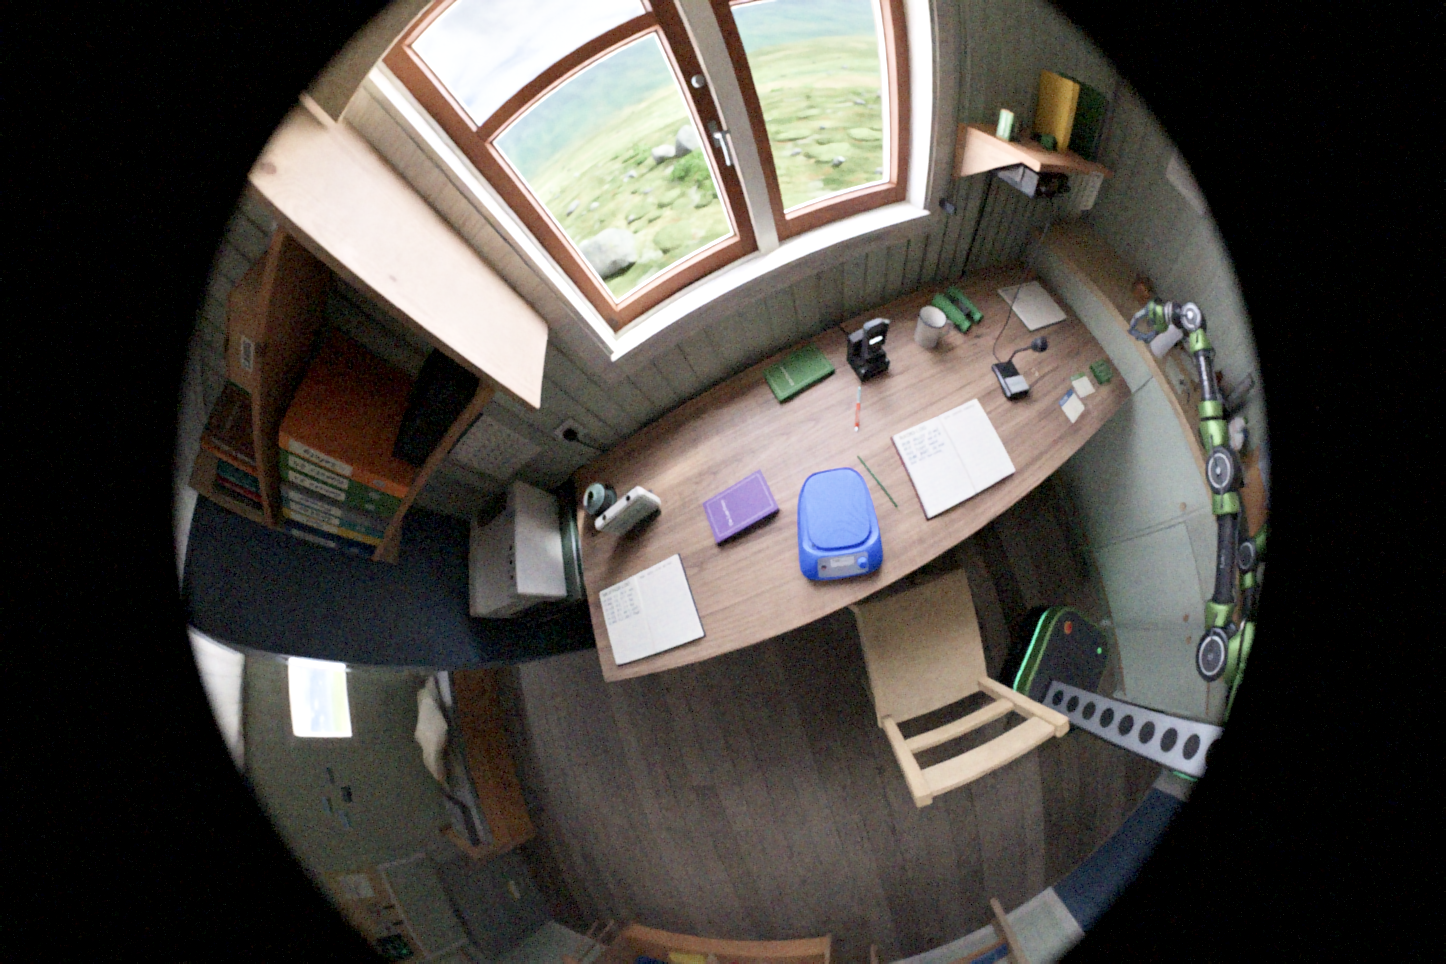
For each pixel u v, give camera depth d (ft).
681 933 2.297
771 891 2.488
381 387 1.163
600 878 3.214
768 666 4.043
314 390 0.629
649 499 2.459
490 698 5.388
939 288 2.357
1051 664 1.887
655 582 2.441
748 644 2.067
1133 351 0.979
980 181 1.330
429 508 2.696
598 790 4.081
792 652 3.996
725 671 4.227
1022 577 2.964
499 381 1.138
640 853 3.351
